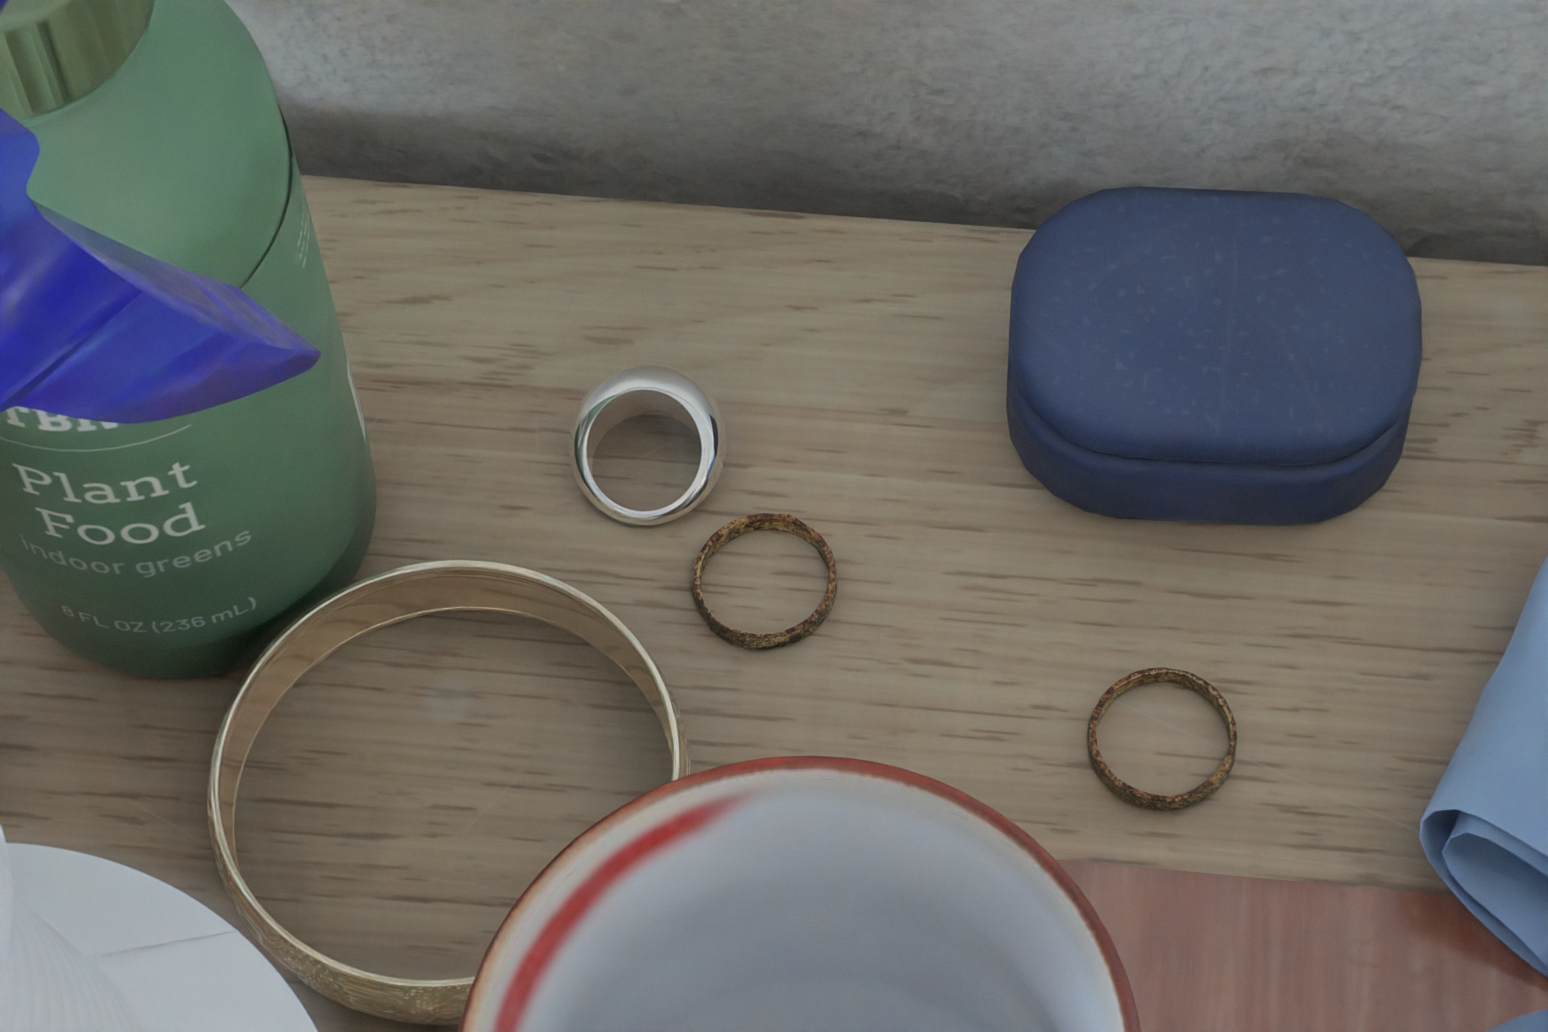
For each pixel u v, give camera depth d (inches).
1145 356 20.02
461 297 21.61
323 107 22.75
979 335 21.35
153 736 20.18
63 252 10.00
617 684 20.24
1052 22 21.15
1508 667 19.39
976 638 20.32
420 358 21.40
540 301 21.58
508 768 20.00
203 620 19.67
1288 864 19.55
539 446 21.06
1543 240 22.50
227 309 11.31
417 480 20.97
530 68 22.13
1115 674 20.17
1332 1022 19.04
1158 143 22.07
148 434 18.00
